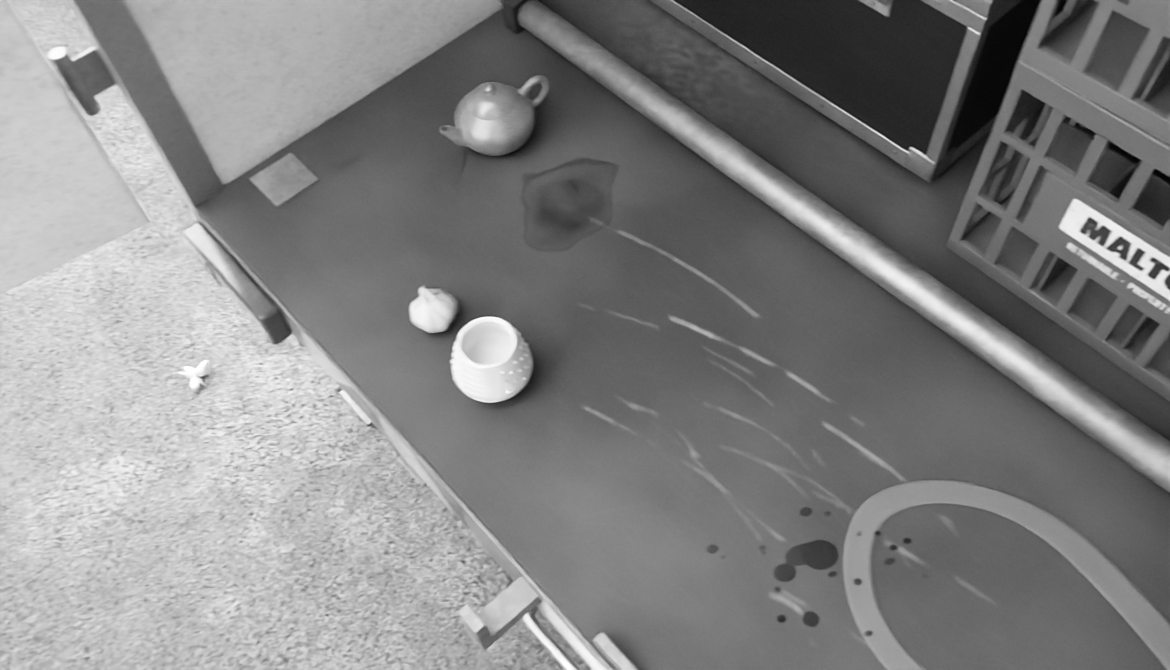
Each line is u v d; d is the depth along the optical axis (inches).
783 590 37.89
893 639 36.67
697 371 42.89
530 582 39.63
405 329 45.05
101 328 68.70
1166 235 35.93
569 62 52.77
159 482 62.48
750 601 37.77
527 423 42.21
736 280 45.11
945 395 41.50
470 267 46.53
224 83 46.45
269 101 48.76
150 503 61.80
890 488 39.58
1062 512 38.67
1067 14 35.94
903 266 42.81
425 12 51.78
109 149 77.10
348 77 51.07
